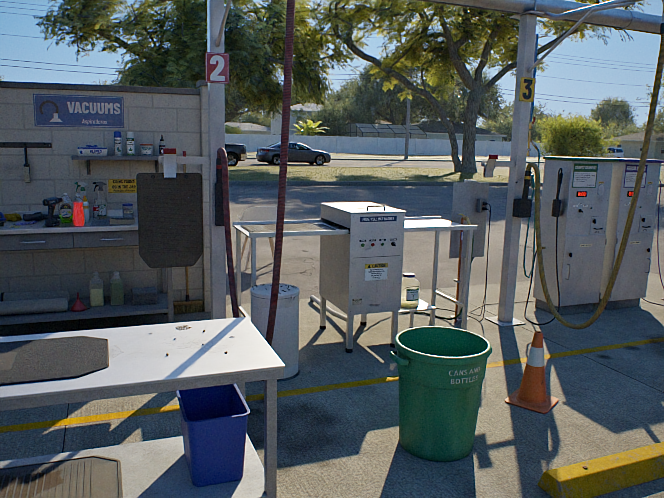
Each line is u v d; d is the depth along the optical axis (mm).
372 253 4321
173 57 22667
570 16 4540
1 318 4365
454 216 5083
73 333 2425
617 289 5667
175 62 21530
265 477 2255
